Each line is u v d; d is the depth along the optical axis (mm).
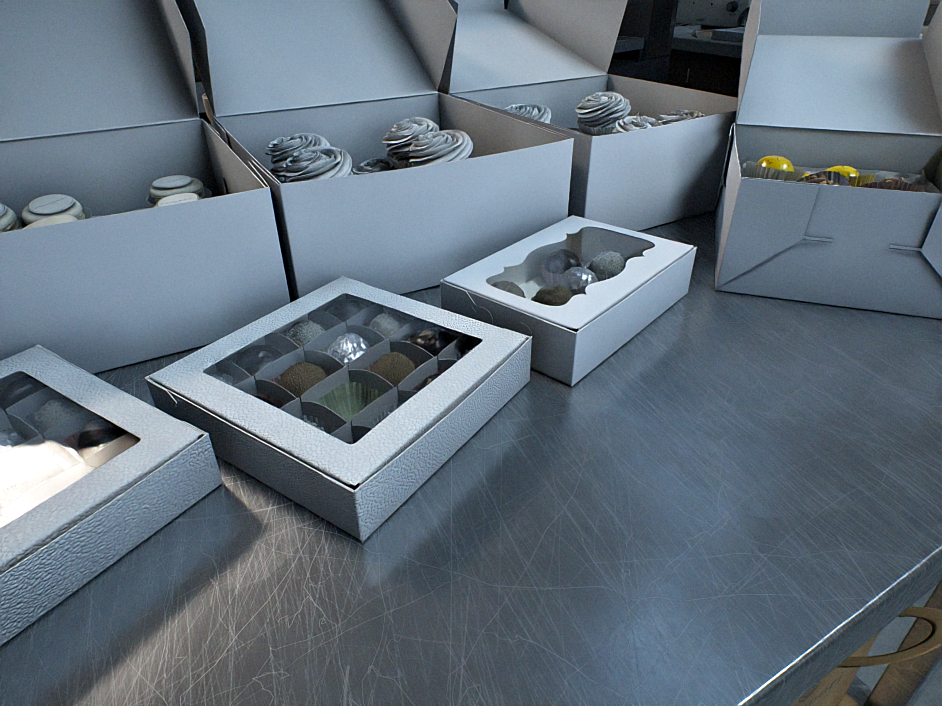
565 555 295
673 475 339
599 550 297
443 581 283
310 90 671
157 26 644
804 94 645
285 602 274
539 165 525
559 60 859
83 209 571
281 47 692
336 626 264
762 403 393
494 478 339
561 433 370
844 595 275
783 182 465
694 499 324
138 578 285
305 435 314
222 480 335
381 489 299
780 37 718
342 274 487
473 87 755
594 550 297
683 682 243
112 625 265
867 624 276
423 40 717
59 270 383
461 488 332
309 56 697
